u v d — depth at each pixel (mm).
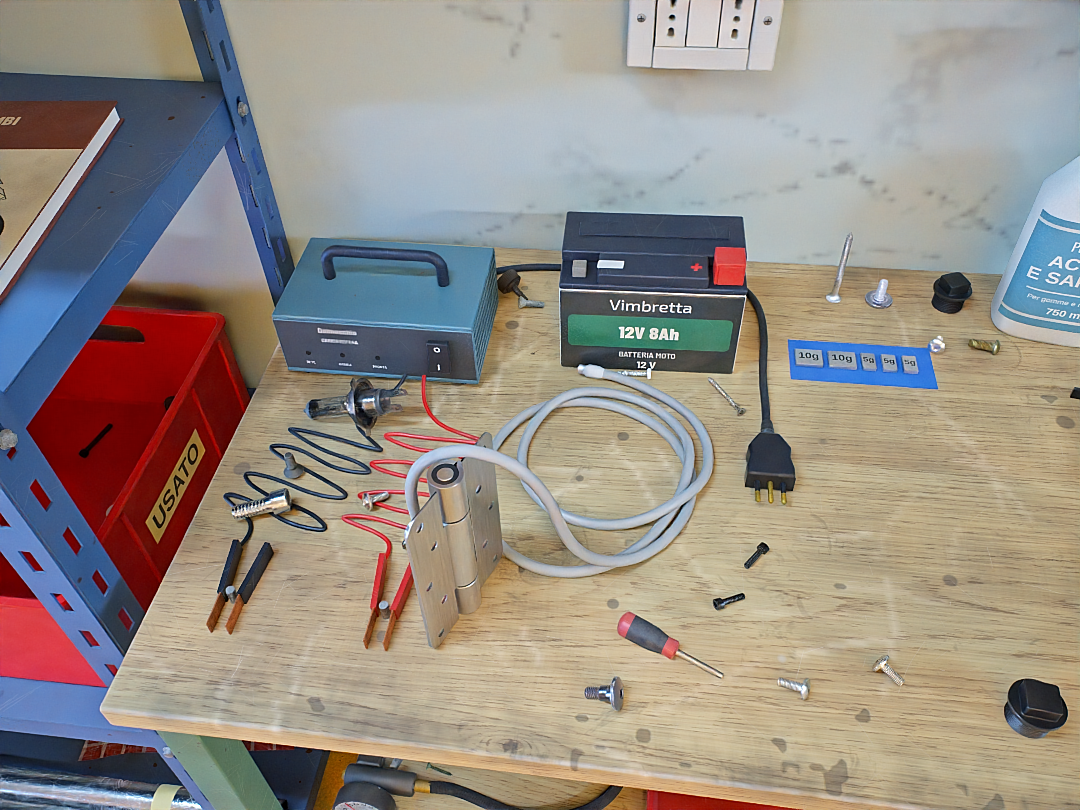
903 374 783
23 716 840
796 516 684
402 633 627
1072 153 782
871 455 723
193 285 1030
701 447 734
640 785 568
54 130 741
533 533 681
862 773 552
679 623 625
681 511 682
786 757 560
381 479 722
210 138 790
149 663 618
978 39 725
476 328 758
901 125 783
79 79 840
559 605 638
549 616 632
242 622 637
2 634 798
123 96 816
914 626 618
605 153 840
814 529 676
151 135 767
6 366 575
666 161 837
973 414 750
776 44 713
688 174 844
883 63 748
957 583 640
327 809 1282
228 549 680
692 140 819
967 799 540
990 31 720
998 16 711
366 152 874
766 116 793
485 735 575
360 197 912
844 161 814
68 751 1230
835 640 613
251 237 968
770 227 873
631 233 758
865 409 757
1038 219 738
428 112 834
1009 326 804
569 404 765
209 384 969
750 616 627
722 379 787
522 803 1034
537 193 881
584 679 599
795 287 869
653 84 786
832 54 748
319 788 1303
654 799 1030
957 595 634
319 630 630
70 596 647
